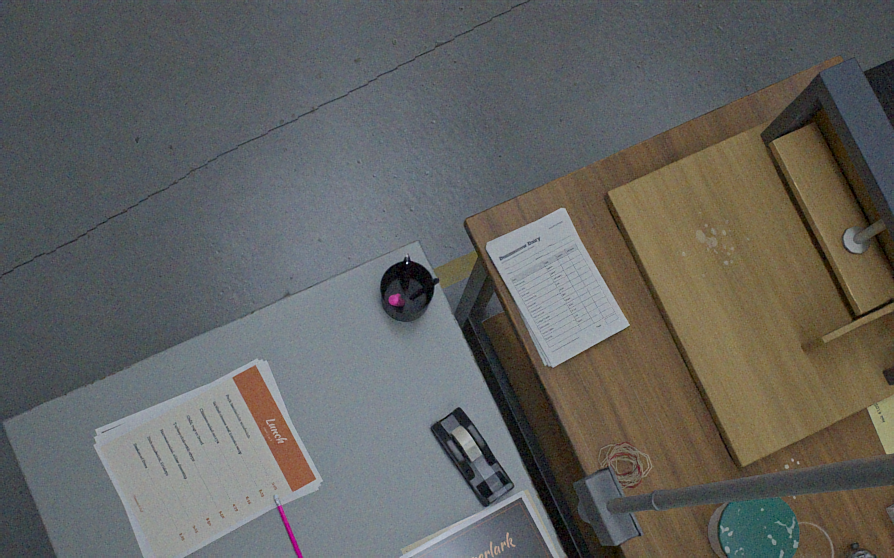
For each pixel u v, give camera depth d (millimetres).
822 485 1010
